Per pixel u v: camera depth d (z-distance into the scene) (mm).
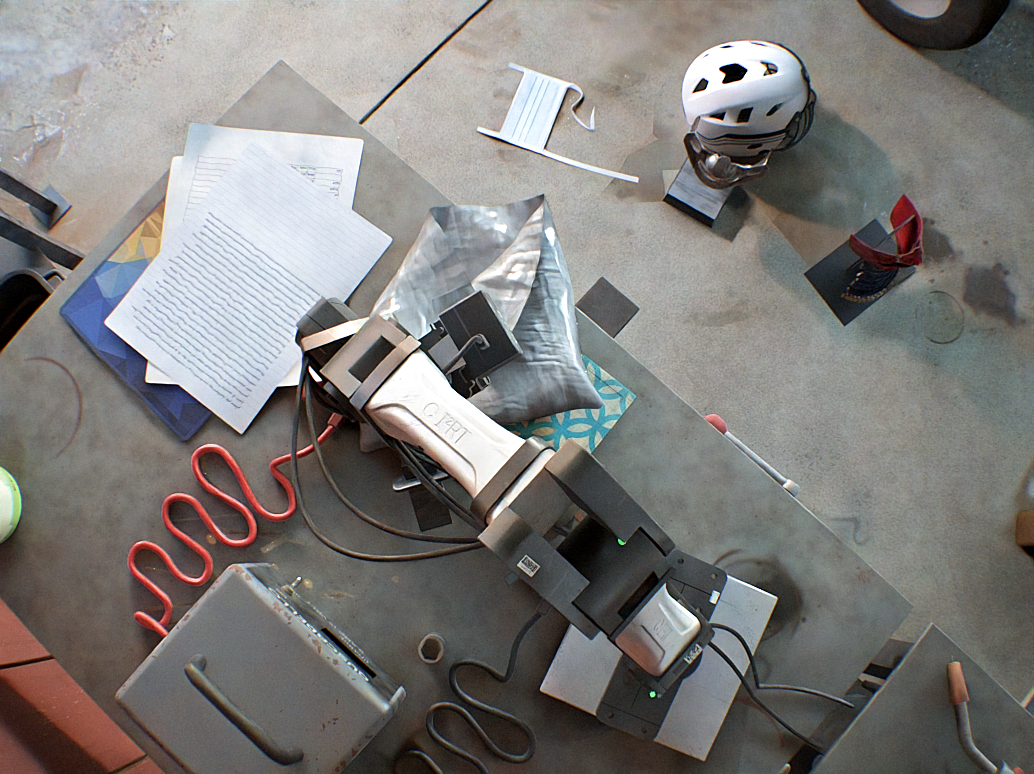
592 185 1959
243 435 1063
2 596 1027
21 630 1299
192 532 1043
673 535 1047
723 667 1011
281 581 984
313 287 1090
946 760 1002
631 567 658
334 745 862
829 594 1036
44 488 1050
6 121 1984
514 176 1962
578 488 629
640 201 1954
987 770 976
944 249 1943
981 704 1013
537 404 1020
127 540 1041
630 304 1706
